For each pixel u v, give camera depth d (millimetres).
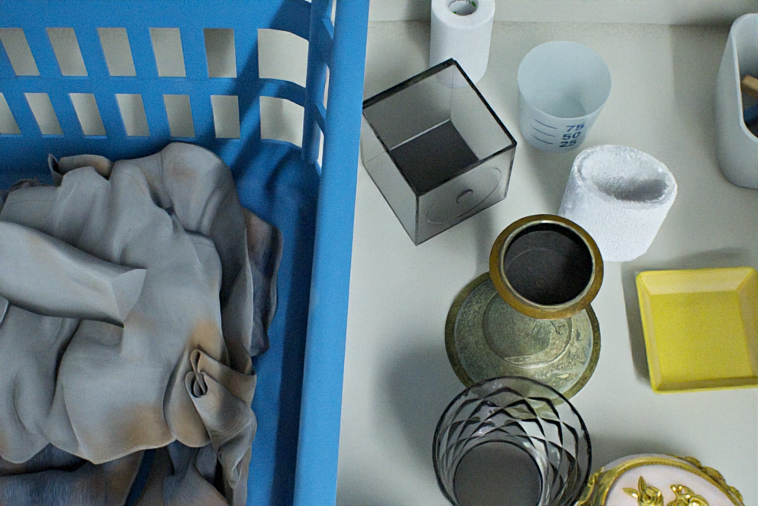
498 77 751
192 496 554
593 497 574
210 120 658
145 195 565
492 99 743
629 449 635
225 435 506
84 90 636
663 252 690
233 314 551
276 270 675
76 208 553
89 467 583
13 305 542
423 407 650
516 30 768
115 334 523
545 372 635
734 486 623
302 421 386
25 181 604
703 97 741
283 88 623
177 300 513
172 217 569
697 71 750
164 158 619
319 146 660
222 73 759
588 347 655
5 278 515
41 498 559
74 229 554
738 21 678
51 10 572
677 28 767
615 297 677
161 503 597
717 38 762
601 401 648
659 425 641
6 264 505
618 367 657
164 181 606
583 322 655
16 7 570
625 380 654
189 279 520
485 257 692
